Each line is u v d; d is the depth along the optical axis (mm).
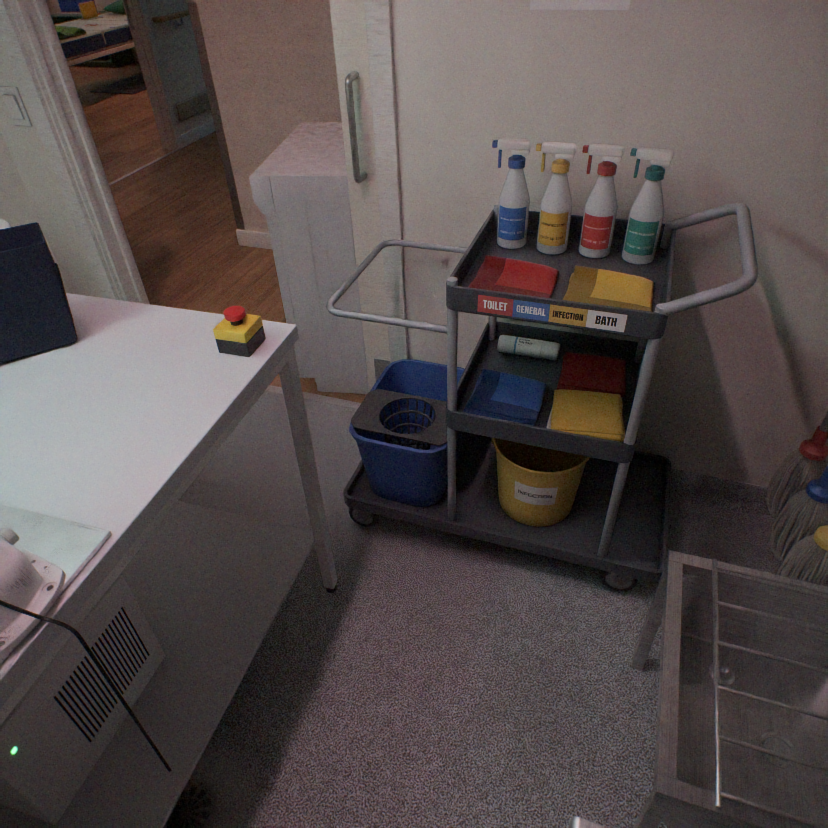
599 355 1793
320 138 2327
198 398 1117
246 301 3191
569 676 1616
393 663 1661
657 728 1093
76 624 840
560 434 1472
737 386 1783
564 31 1401
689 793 996
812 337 1629
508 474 1718
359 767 1467
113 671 1282
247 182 3456
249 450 2326
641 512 1833
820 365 1667
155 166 4891
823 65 1287
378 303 2076
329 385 2557
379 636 1723
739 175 1458
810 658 1362
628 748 1477
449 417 1559
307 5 2796
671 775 1017
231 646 1466
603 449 1456
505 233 1548
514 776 1439
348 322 2352
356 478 1959
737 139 1416
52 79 1980
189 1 2960
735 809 977
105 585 882
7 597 747
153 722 1337
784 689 1339
